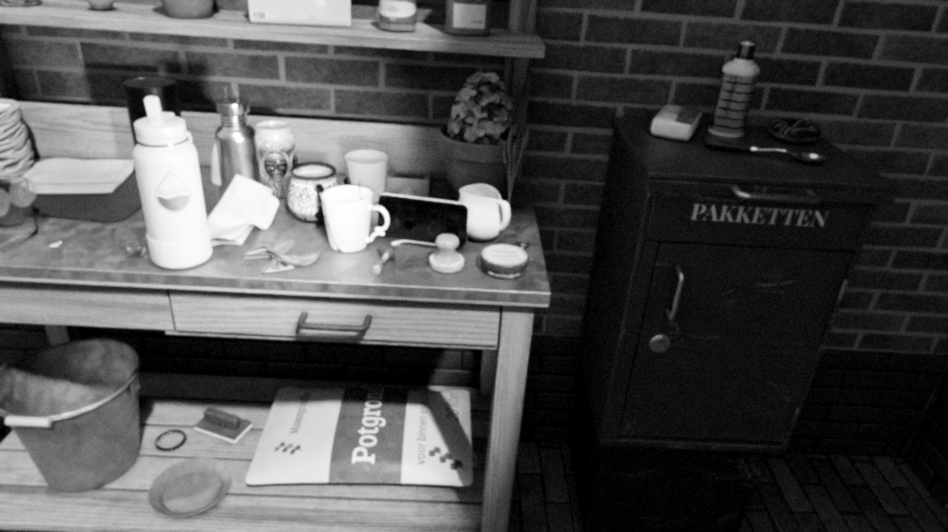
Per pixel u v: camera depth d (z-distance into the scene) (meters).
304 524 1.393
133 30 1.209
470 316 1.113
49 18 1.197
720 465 1.566
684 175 1.166
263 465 1.443
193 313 1.105
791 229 1.240
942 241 1.664
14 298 1.092
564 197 1.596
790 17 1.405
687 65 1.450
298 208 1.211
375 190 1.222
